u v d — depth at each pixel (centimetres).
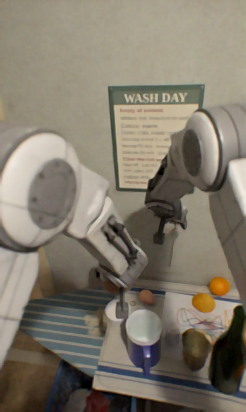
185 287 105.1
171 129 74.7
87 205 28.2
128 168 83.4
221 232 31.0
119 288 54.3
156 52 66.2
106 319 96.1
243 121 27.7
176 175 44.0
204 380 78.9
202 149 28.8
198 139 29.1
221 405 74.2
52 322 96.3
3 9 67.4
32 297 217.1
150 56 66.9
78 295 105.0
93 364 84.1
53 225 21.3
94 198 29.0
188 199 86.8
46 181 19.5
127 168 83.5
